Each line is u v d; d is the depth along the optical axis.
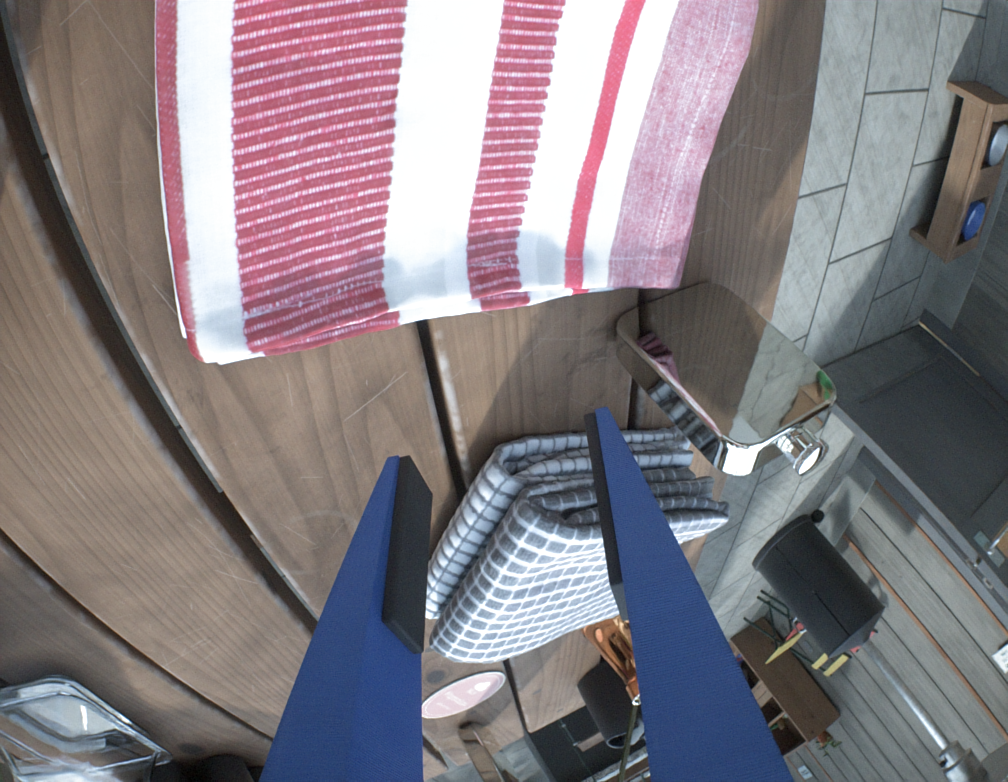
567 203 0.261
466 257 0.249
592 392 0.370
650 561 0.074
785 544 3.397
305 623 0.397
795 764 5.377
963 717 2.928
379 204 0.215
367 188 0.208
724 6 0.214
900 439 2.036
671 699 0.058
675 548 0.074
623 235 0.282
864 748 4.116
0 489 0.202
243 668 0.384
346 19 0.163
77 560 0.251
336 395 0.278
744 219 0.336
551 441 0.368
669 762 0.052
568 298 0.311
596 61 0.219
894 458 1.944
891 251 2.034
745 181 0.316
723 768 0.050
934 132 1.697
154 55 0.146
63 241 0.179
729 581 3.597
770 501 3.000
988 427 2.128
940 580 2.971
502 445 0.344
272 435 0.273
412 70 0.188
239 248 0.196
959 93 1.526
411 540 0.095
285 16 0.151
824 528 3.912
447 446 0.379
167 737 0.402
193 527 0.281
